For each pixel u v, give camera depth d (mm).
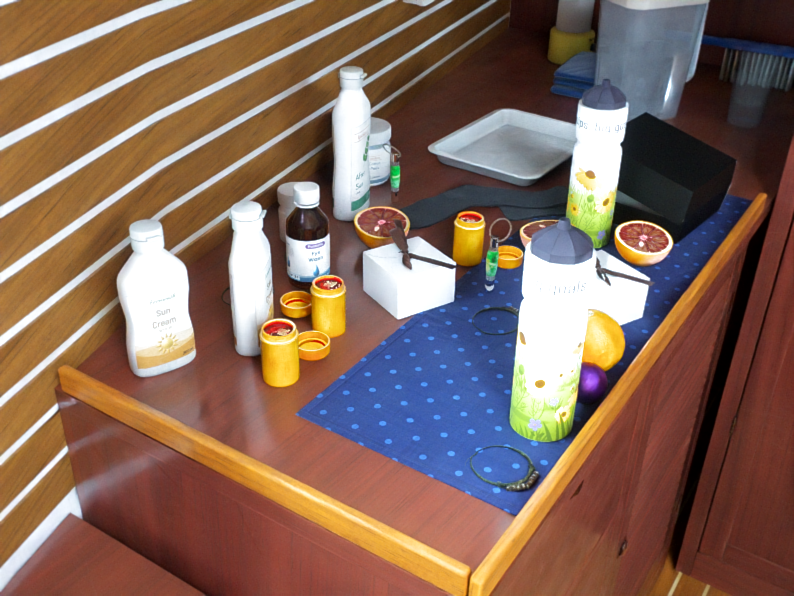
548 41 2087
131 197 994
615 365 981
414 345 1003
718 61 1958
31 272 854
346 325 1038
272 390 929
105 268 971
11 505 896
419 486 814
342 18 1372
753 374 1502
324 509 753
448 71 1861
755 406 1526
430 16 1699
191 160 1095
